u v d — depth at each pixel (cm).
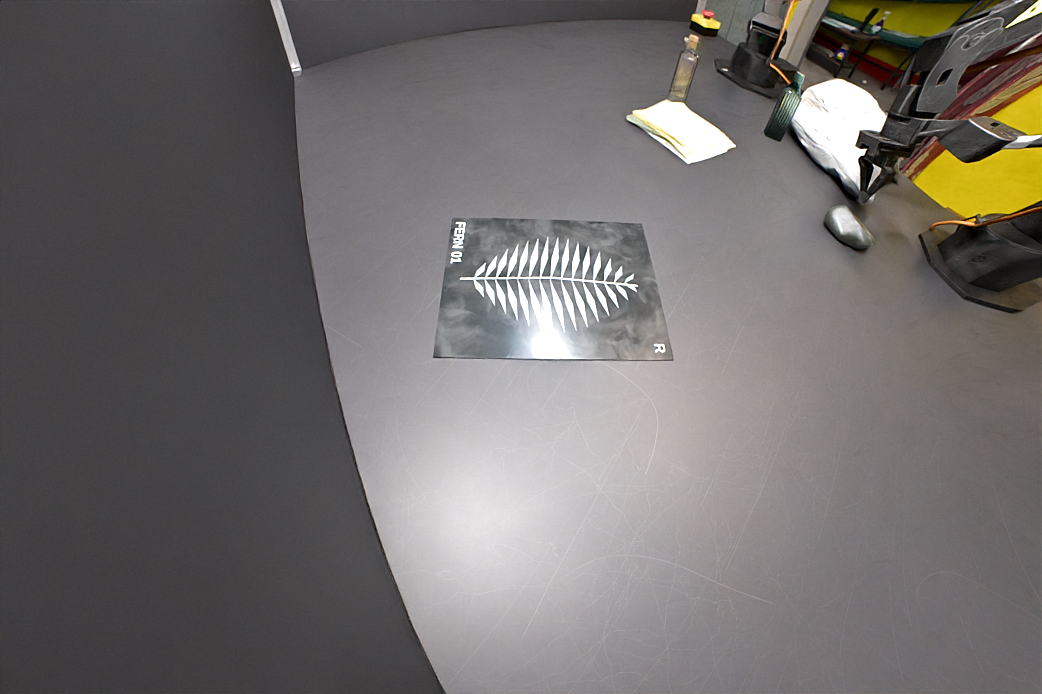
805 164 61.2
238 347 18.8
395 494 31.5
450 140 57.7
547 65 74.2
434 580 28.0
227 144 24.5
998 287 45.8
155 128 13.8
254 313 22.6
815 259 47.9
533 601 27.4
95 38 11.5
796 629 24.7
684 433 35.0
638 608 27.0
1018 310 44.4
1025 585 26.6
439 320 40.4
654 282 44.0
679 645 25.1
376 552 27.3
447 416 35.3
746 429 35.1
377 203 49.8
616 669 24.3
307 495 20.3
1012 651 24.3
